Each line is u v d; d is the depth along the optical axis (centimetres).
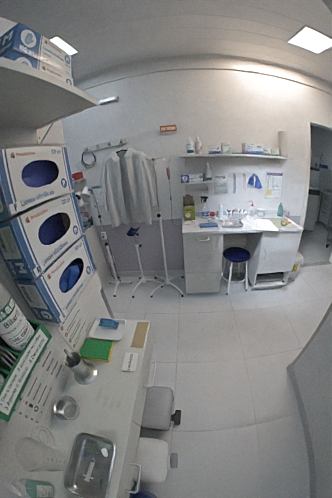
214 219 193.0
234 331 159.6
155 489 44.7
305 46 52.6
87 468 19.6
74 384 42.9
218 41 86.9
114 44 85.6
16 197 25.3
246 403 96.3
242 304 189.7
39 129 36.0
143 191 191.3
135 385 43.7
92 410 35.8
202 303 200.4
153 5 40.2
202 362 135.9
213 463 59.9
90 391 41.3
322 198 336.8
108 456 23.9
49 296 34.2
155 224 221.0
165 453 53.9
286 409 81.6
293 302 176.2
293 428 65.8
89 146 177.1
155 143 174.5
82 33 57.8
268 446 60.8
